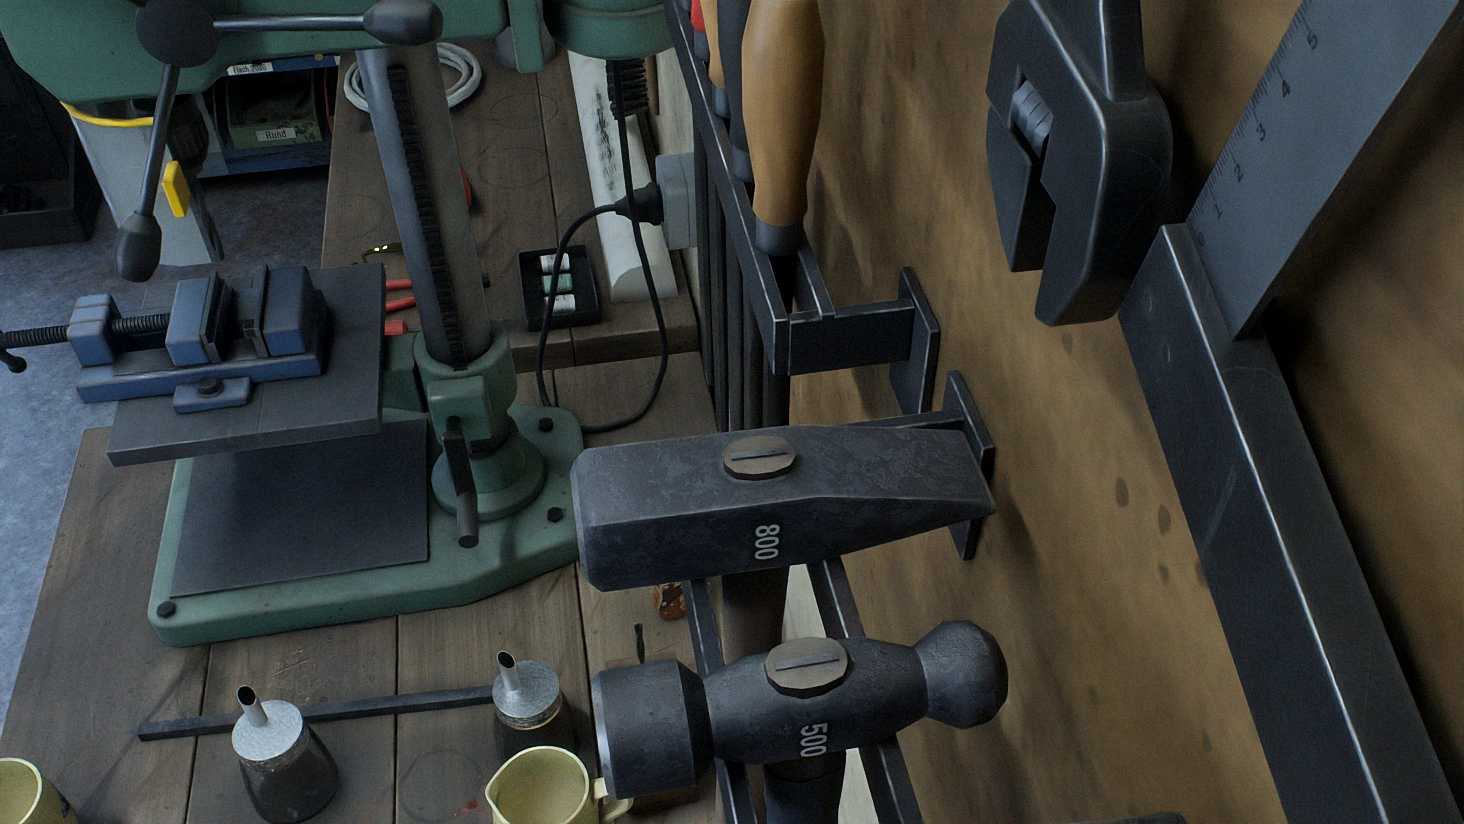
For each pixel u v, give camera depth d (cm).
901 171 48.4
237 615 111.1
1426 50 16.5
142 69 82.0
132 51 81.0
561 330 144.0
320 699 108.9
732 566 37.1
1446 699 20.6
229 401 100.6
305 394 102.4
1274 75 20.2
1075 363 34.1
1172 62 26.7
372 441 125.7
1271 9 22.9
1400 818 18.2
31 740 106.1
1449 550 20.1
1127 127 24.1
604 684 31.7
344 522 118.1
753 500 35.6
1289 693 20.5
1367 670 19.3
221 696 109.1
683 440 37.3
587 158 167.9
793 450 36.5
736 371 67.2
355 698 108.9
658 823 100.4
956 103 40.9
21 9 77.9
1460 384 19.3
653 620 114.7
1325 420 23.0
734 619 40.8
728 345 66.9
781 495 35.8
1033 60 26.8
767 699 31.4
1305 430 23.6
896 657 32.5
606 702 31.2
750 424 63.5
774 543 36.6
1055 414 36.0
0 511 241.3
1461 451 19.5
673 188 116.2
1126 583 32.7
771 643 42.0
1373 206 20.8
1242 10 23.9
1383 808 18.2
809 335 47.1
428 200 95.0
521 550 116.0
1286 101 19.9
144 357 102.2
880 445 38.0
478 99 180.9
